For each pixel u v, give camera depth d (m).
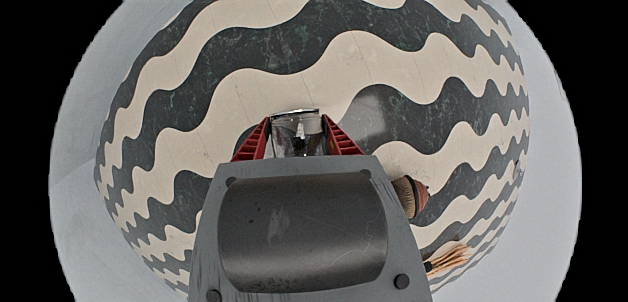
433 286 0.471
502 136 0.180
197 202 0.229
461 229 0.300
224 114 0.171
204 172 0.205
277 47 0.137
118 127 0.135
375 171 0.077
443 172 0.220
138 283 0.299
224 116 0.172
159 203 0.228
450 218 0.273
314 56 0.146
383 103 0.173
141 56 0.083
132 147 0.166
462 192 0.243
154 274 0.433
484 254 0.454
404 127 0.187
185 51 0.115
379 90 0.166
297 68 0.153
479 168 0.218
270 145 0.194
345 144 0.128
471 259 0.427
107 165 0.165
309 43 0.137
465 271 0.489
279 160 0.079
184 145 0.183
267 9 0.105
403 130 0.189
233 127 0.180
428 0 0.070
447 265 0.324
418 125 0.185
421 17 0.099
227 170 0.073
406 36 0.123
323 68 0.154
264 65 0.148
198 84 0.146
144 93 0.127
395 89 0.164
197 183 0.213
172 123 0.165
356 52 0.143
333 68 0.154
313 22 0.122
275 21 0.117
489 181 0.236
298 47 0.139
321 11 0.112
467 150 0.201
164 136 0.171
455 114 0.173
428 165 0.213
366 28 0.124
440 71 0.143
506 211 0.314
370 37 0.131
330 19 0.119
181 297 0.529
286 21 0.119
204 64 0.134
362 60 0.148
